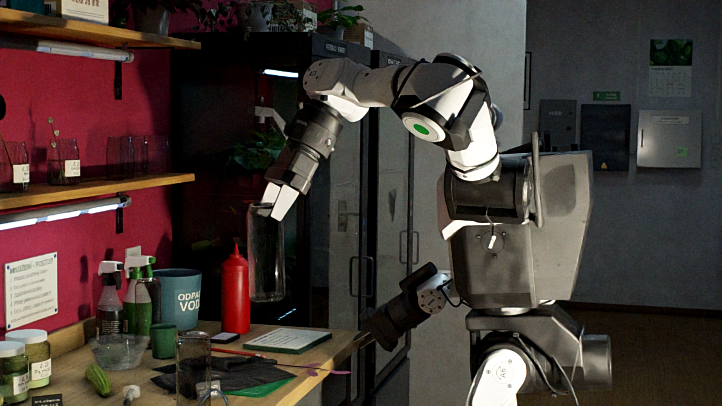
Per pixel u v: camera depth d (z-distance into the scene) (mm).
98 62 2620
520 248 1960
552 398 5357
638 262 7669
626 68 7579
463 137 1624
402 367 4340
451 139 1615
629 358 6263
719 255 7519
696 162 7379
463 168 1738
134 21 2657
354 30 4211
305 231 2974
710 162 7474
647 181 7605
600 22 7599
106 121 2671
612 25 7579
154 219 2967
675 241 7589
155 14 2632
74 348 2510
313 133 1775
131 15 2787
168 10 2663
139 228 2876
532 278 1970
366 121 3585
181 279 2705
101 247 2668
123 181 2459
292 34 2931
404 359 4458
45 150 2393
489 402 2029
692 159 7384
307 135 1774
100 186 2302
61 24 2083
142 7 2543
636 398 5380
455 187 1838
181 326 2728
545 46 7714
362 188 3562
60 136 2455
